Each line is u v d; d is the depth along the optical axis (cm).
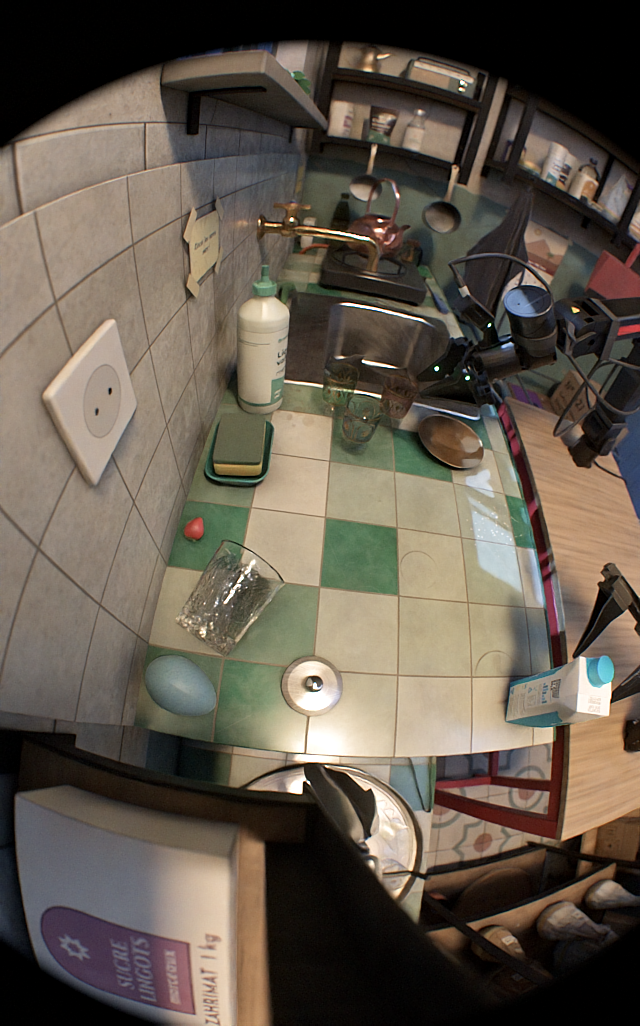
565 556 54.1
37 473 16.2
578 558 54.4
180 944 7.8
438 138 61.4
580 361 134.0
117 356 20.6
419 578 46.4
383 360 95.1
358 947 5.4
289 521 48.0
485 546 50.1
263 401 54.0
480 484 55.8
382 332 87.4
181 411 39.2
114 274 17.5
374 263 55.7
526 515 54.4
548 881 81.7
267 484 50.4
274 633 40.9
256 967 10.3
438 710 38.5
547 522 57.1
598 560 54.9
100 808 12.7
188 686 31.8
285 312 42.7
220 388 54.9
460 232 96.4
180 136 15.9
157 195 17.3
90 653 24.5
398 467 54.9
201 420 48.1
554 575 52.7
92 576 24.4
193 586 42.3
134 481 30.1
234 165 27.8
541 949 36.2
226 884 9.9
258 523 47.4
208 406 50.2
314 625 41.9
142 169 14.7
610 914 40.4
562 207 70.8
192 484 49.1
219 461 45.8
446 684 40.1
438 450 57.9
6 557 14.3
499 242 78.4
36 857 8.4
